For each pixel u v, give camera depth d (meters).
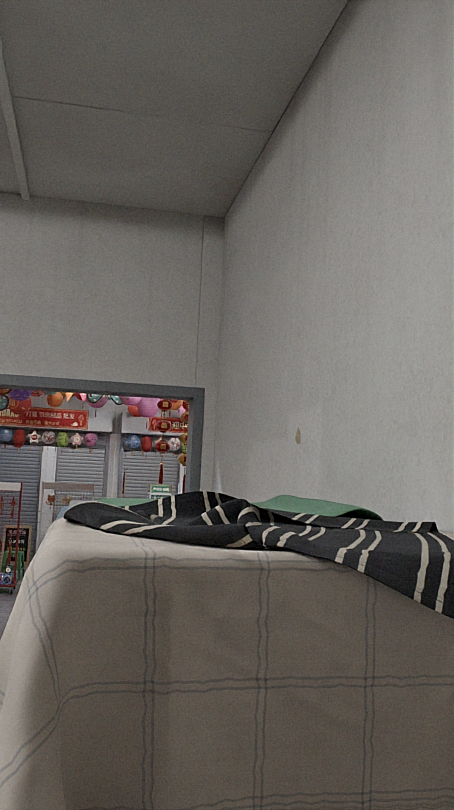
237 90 1.561
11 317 2.176
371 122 1.111
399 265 0.976
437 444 0.840
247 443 1.810
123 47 1.419
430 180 0.900
